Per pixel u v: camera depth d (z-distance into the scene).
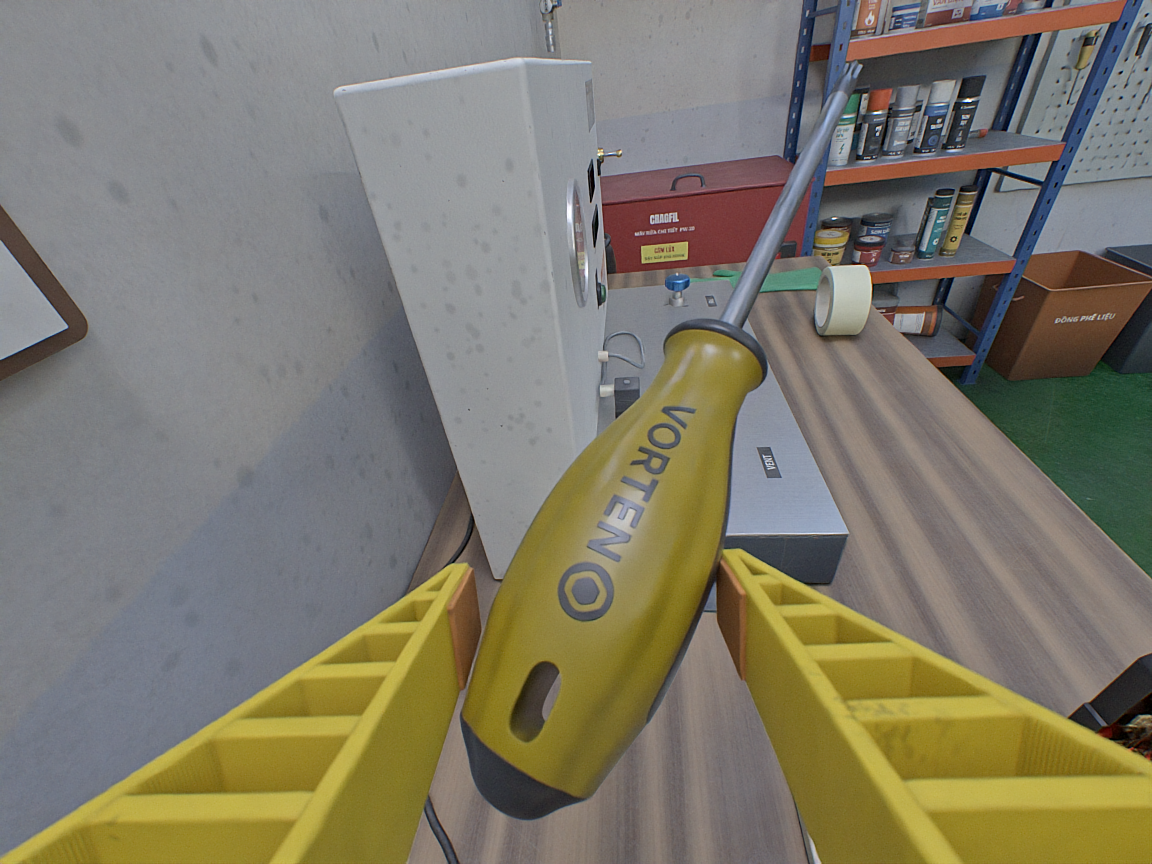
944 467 0.527
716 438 0.099
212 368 0.278
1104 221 1.979
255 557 0.303
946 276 1.796
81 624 0.209
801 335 0.799
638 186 1.768
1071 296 1.781
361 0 0.450
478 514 0.422
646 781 0.332
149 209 0.245
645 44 1.793
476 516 0.424
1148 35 1.583
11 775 0.184
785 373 0.714
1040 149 1.540
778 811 0.311
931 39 1.412
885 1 1.480
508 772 0.077
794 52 1.763
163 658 0.243
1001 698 0.054
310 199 0.368
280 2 0.344
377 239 0.463
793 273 0.995
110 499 0.222
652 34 1.774
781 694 0.069
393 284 0.490
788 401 0.659
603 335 0.716
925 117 1.574
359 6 0.447
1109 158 1.828
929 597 0.412
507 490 0.400
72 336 0.198
